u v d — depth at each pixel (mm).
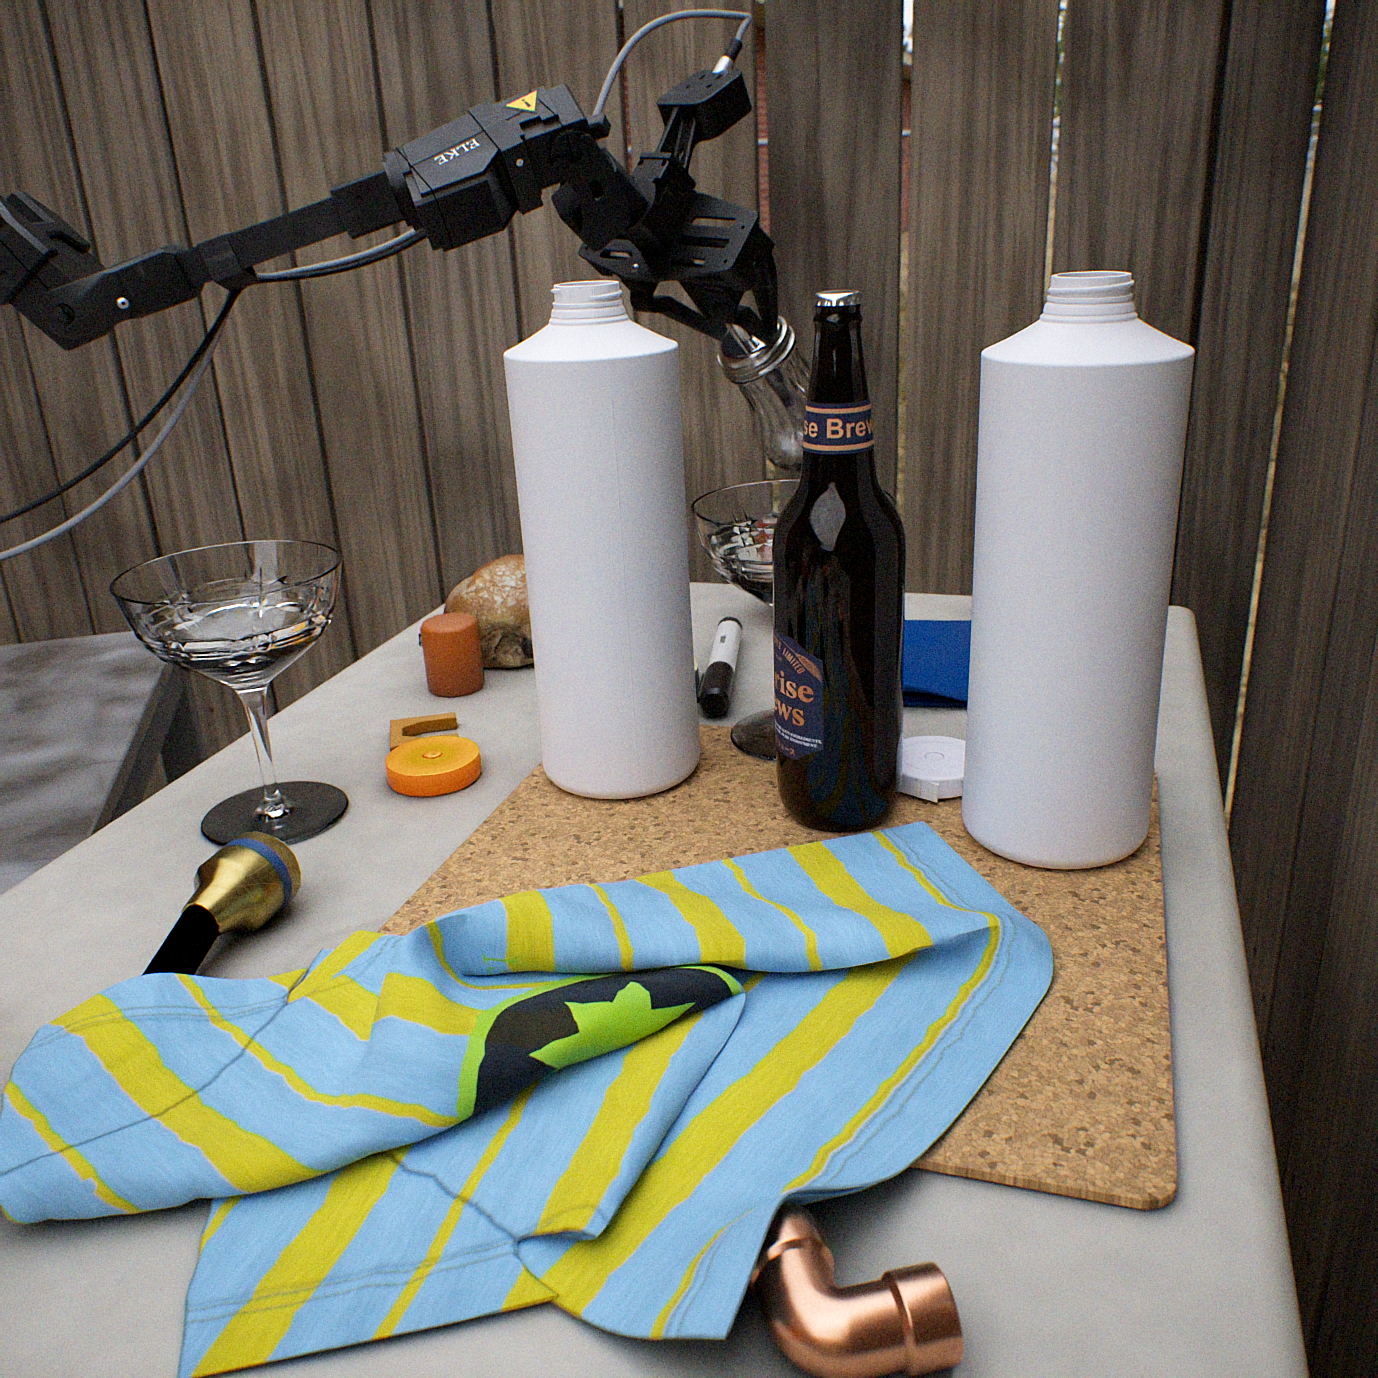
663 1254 364
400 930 531
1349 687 835
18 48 1525
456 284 1470
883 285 1326
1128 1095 417
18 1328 357
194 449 1671
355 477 1611
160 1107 425
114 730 859
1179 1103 419
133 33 1477
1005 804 546
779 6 1257
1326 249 1072
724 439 1443
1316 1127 830
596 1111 412
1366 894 741
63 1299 365
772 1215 343
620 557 582
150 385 1654
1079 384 469
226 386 1618
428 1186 391
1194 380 1273
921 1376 329
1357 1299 703
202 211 1536
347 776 686
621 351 553
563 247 1413
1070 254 1262
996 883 543
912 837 579
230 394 1621
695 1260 352
